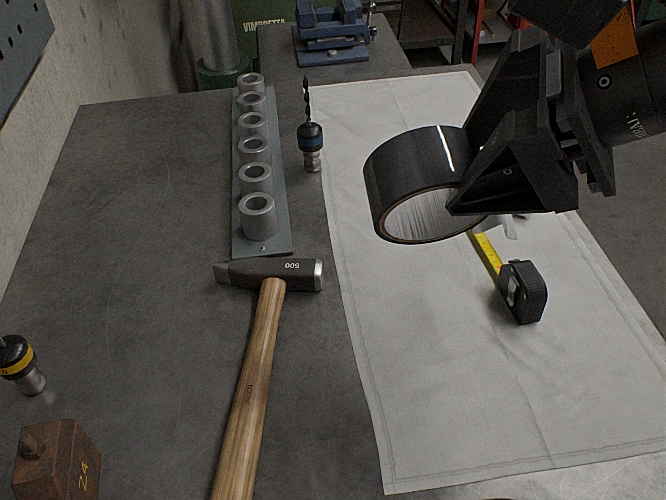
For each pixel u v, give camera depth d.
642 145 2.256
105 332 0.560
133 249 0.648
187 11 2.342
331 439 0.466
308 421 0.479
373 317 0.558
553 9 0.261
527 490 0.427
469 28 2.831
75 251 0.650
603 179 0.314
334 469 0.447
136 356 0.537
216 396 0.501
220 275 0.592
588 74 0.305
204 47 1.156
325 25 1.143
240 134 0.763
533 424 0.466
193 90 2.250
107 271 0.624
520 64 0.357
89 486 0.422
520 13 0.266
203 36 1.137
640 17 2.862
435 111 0.839
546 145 0.299
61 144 0.844
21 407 0.501
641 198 2.014
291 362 0.524
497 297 0.569
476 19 2.618
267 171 0.669
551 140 0.296
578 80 0.304
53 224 0.688
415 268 0.604
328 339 0.541
